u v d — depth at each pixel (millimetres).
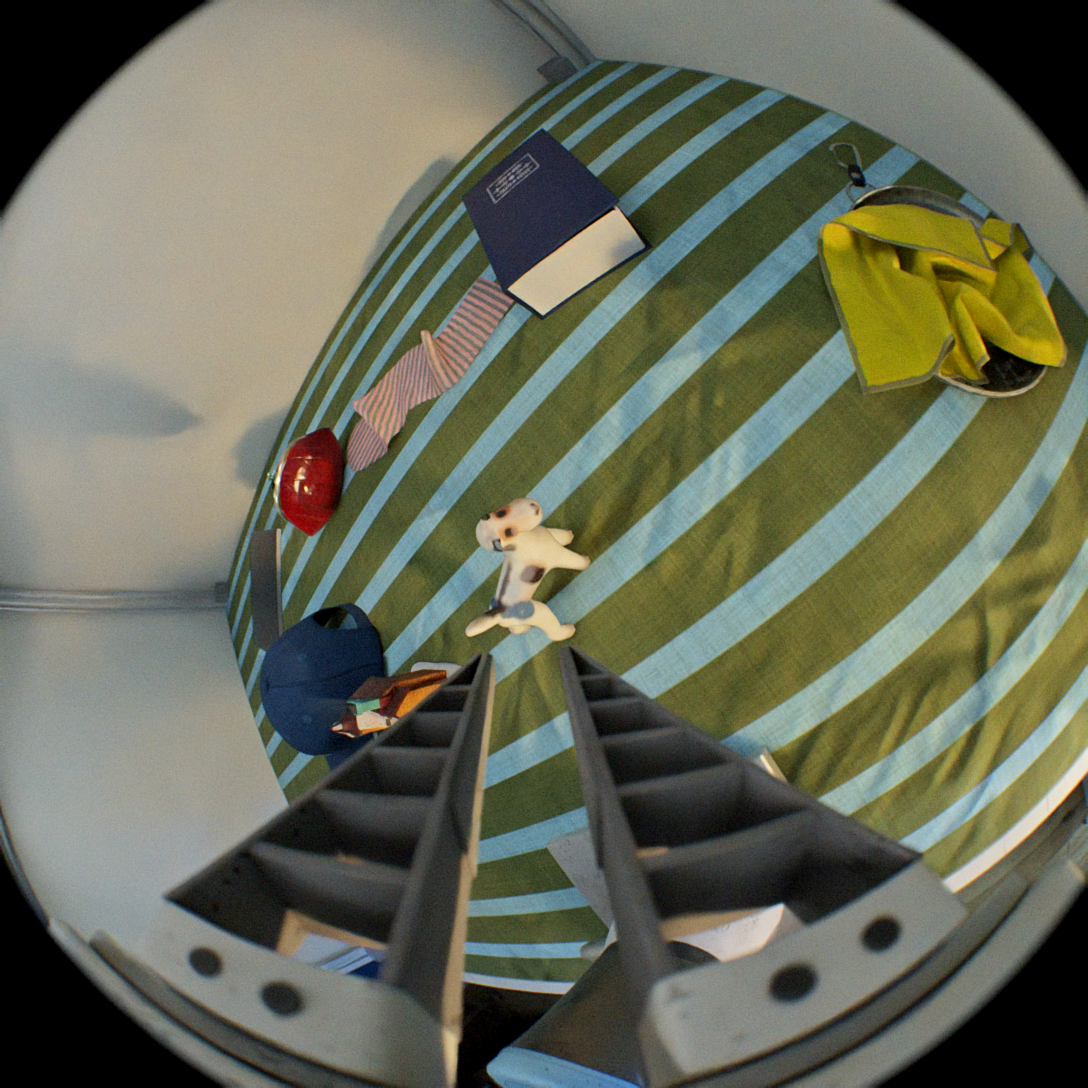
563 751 310
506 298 357
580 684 95
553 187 260
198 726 637
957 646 161
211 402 519
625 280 293
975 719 144
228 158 236
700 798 52
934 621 173
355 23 145
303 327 535
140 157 127
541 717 323
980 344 124
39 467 290
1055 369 100
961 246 116
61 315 192
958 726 152
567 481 317
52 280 137
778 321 230
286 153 287
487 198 307
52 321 182
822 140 182
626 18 180
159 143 134
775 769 214
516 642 338
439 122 361
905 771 169
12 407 179
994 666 141
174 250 288
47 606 403
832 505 214
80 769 315
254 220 342
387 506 442
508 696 341
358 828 50
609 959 151
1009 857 360
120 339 314
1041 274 84
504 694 344
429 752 66
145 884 277
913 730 171
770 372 235
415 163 406
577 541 311
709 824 53
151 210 211
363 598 465
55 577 425
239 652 804
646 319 284
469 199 324
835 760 199
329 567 516
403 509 425
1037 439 122
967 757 142
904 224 137
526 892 325
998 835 101
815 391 219
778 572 232
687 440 267
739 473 248
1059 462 110
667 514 274
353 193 400
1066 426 101
